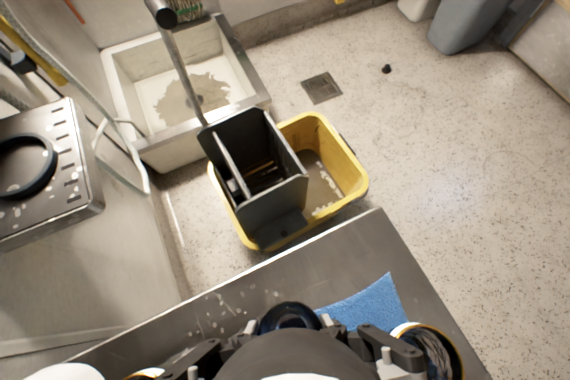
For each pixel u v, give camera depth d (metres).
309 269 0.289
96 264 0.606
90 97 0.753
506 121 1.429
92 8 1.160
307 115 1.020
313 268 0.289
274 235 0.826
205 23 1.378
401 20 1.730
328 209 0.877
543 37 1.439
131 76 1.431
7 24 0.559
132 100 1.301
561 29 1.360
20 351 0.367
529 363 1.014
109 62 1.278
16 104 0.431
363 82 1.538
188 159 1.310
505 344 1.039
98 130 0.840
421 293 0.279
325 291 0.280
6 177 0.383
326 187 1.127
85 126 0.442
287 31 1.686
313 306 0.275
